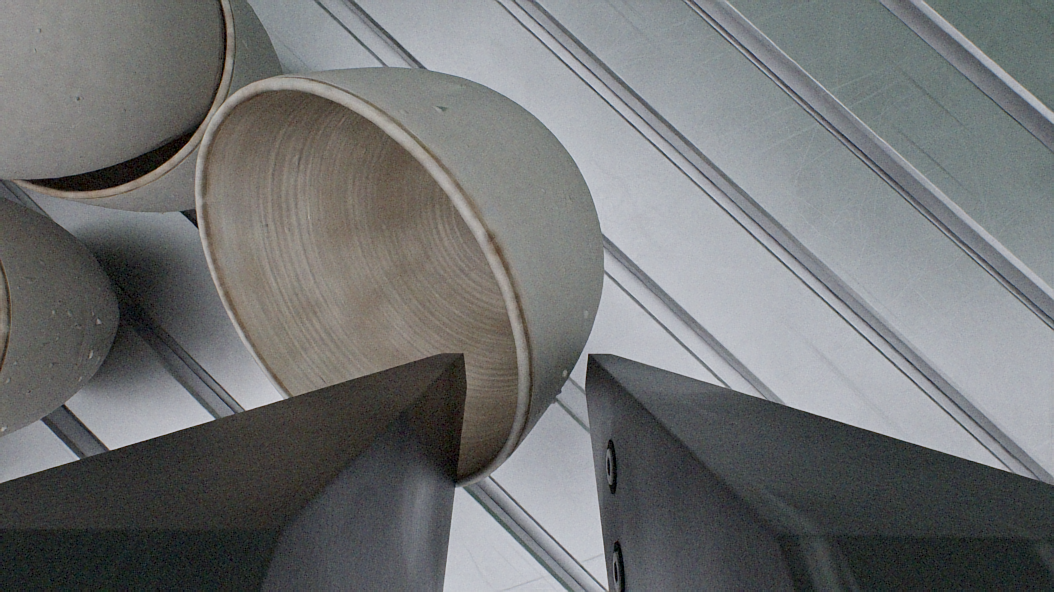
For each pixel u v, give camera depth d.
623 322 0.206
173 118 0.138
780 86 0.218
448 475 0.095
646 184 0.207
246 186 0.118
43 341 0.156
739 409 0.061
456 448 0.106
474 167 0.078
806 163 0.205
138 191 0.147
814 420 0.056
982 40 0.203
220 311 0.212
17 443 0.214
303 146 0.121
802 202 0.204
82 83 0.113
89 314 0.173
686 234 0.206
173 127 0.141
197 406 0.211
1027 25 0.203
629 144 0.207
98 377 0.213
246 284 0.127
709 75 0.207
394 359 0.146
